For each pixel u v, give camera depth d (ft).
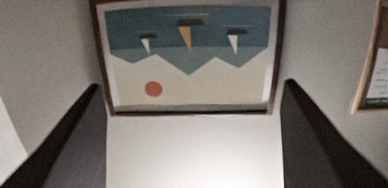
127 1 2.555
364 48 2.824
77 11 2.669
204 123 3.490
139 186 4.256
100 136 0.244
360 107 3.279
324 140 0.169
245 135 3.596
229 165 3.925
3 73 3.094
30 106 3.402
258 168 3.965
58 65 3.041
